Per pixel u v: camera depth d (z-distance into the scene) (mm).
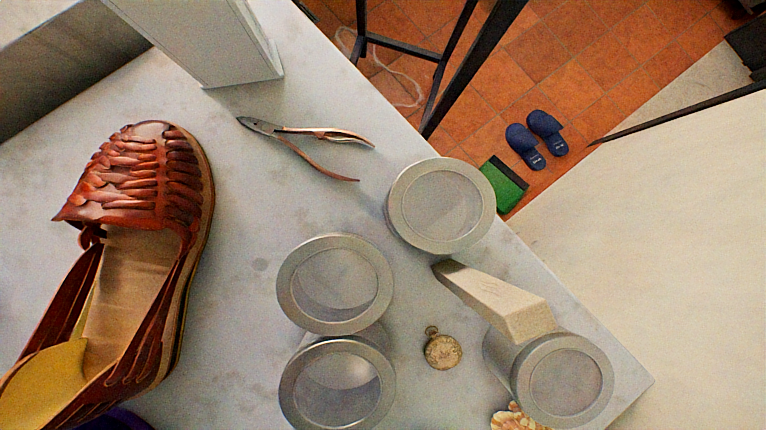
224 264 213
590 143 1169
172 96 209
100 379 151
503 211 1129
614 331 370
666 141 749
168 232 201
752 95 661
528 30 1145
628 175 724
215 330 212
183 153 187
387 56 1082
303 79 220
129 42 214
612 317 390
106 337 190
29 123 217
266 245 216
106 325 190
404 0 1089
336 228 222
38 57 186
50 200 200
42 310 199
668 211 504
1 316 197
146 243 198
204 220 203
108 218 154
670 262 406
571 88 1167
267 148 217
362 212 225
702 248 391
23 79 191
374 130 226
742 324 284
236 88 214
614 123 1188
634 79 1199
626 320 372
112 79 205
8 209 197
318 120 221
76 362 183
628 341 346
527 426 211
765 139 499
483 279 155
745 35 1192
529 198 1078
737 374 253
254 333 215
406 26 1089
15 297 198
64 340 176
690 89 1226
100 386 152
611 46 1187
